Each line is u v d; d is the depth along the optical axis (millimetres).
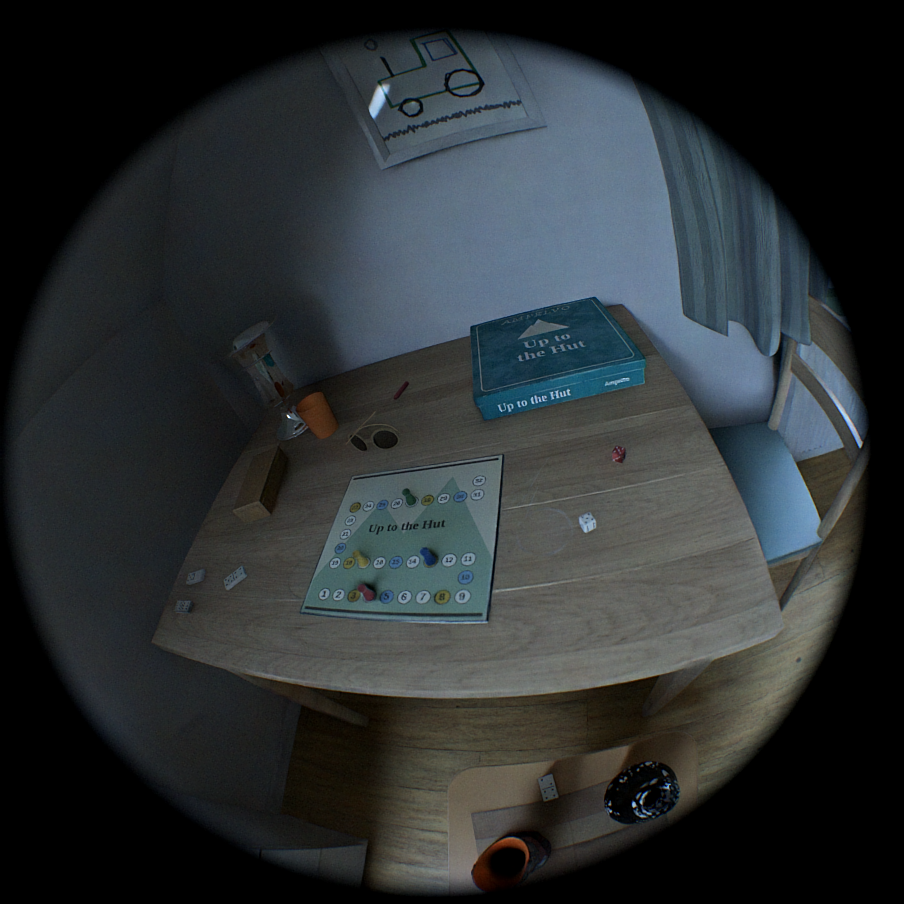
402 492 562
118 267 625
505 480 547
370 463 687
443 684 366
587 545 426
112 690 528
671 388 550
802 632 648
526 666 351
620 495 456
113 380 730
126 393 772
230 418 1160
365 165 659
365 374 963
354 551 508
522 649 366
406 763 886
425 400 771
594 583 389
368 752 940
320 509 645
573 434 562
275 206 727
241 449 1191
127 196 511
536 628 378
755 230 392
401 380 869
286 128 580
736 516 360
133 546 733
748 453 707
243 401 1153
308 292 891
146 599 728
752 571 306
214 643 501
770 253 389
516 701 942
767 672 644
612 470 488
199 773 637
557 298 842
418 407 762
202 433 1034
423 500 571
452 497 555
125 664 598
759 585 291
